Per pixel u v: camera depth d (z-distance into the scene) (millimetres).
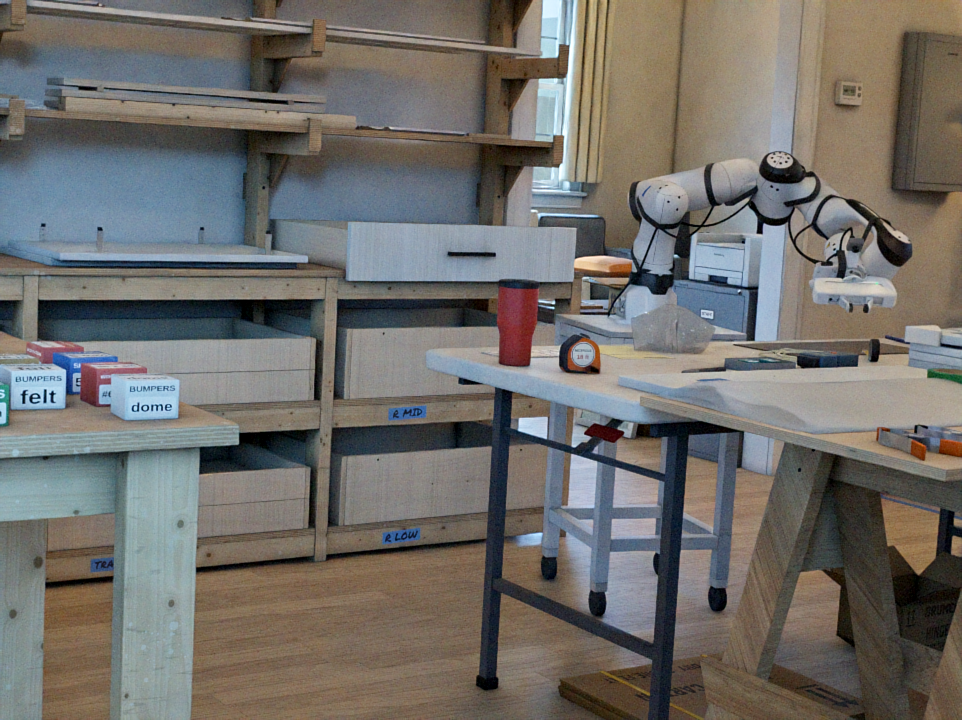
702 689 3614
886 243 4086
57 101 4432
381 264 4645
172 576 1913
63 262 4241
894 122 6549
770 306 6374
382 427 5367
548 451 4611
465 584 4538
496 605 3637
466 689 3648
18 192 4649
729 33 11215
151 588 1900
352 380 4680
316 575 4547
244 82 4984
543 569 4658
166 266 4399
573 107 11035
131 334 4844
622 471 6329
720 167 4399
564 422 4582
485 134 5141
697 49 11493
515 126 5526
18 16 4154
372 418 4735
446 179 5428
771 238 6360
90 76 4719
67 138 4706
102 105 4335
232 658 3776
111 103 4347
